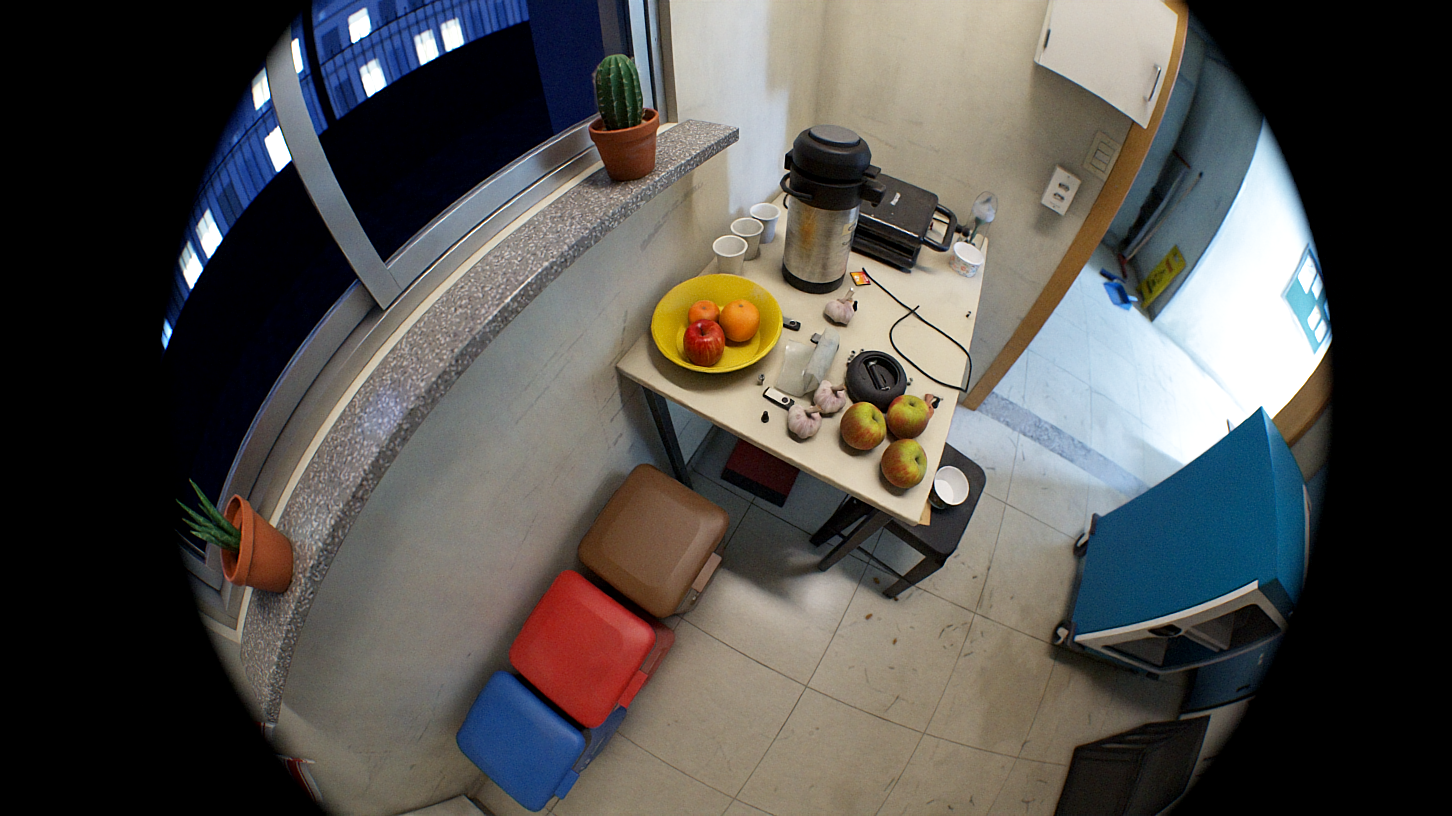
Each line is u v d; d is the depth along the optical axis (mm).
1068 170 713
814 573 1238
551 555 789
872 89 861
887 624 1140
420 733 460
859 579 1224
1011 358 1264
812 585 1217
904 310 821
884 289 847
